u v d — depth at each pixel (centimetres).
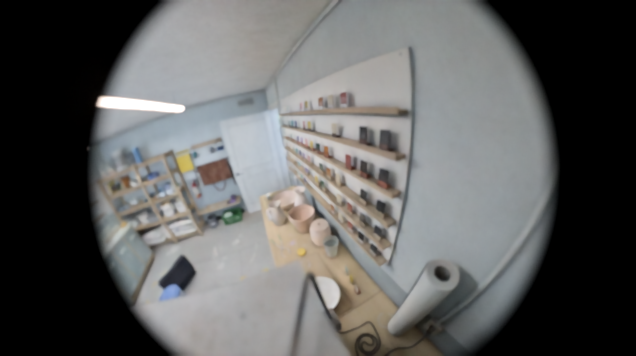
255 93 258.6
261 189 316.4
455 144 30.1
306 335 18.1
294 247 119.2
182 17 30.5
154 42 34.5
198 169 244.2
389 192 48.4
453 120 28.8
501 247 21.8
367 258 86.6
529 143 14.8
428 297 30.5
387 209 58.5
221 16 40.1
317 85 80.9
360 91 53.2
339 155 82.1
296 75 107.9
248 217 305.5
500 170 21.3
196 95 153.3
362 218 71.2
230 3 34.5
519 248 16.9
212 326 17.7
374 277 84.1
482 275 26.0
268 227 144.1
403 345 46.1
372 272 85.0
